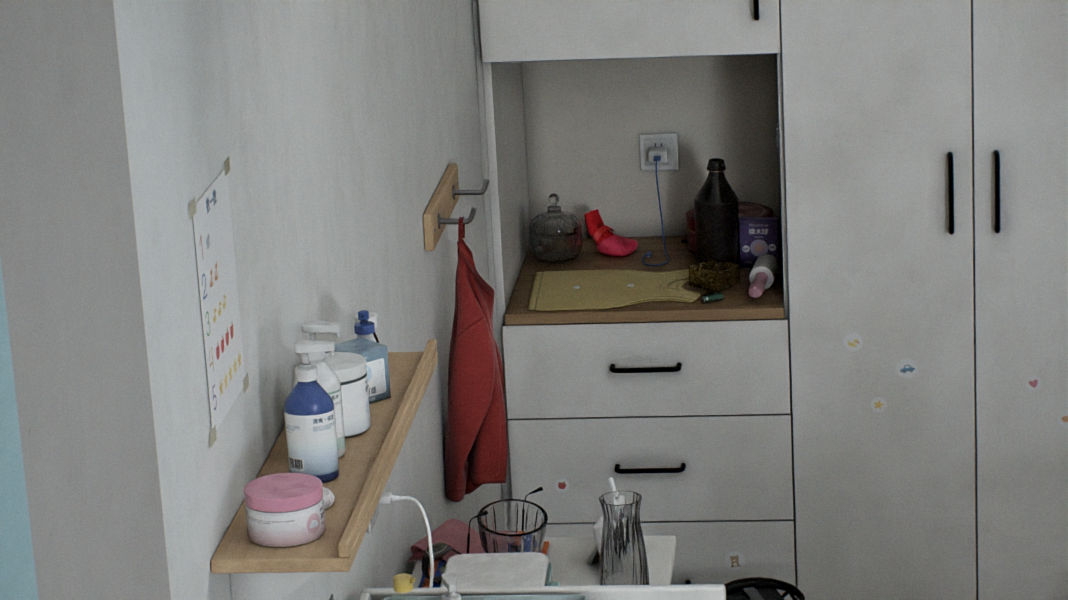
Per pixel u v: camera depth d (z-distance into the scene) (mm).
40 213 2678
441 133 5374
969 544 6081
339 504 3503
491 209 5986
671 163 6496
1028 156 5824
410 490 4895
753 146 6476
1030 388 5967
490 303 5231
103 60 2920
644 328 6009
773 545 6124
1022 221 5865
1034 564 6080
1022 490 6034
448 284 5422
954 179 5852
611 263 6356
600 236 6405
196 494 3291
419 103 5102
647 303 6043
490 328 5221
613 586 4214
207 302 3362
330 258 4184
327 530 3419
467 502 5621
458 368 5216
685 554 6149
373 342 3888
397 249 4813
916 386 5989
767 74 6424
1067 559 6069
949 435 6014
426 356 4006
